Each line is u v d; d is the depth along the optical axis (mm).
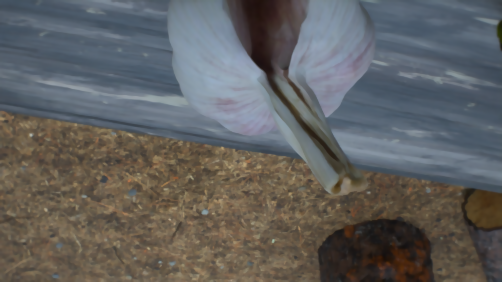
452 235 1773
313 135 238
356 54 249
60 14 275
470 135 325
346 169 232
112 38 284
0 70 292
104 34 282
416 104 311
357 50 249
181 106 309
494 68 298
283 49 245
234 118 257
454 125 320
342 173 231
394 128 321
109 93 303
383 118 317
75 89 301
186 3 239
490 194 1625
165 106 309
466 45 289
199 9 237
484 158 336
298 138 237
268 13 253
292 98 241
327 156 235
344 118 316
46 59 289
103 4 273
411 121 318
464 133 324
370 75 300
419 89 305
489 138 327
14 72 293
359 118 316
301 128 238
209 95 248
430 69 298
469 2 275
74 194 1637
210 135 321
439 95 308
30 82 297
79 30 280
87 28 280
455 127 321
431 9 277
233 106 251
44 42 283
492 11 278
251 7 261
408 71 298
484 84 304
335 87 252
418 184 1641
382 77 300
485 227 1591
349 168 236
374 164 337
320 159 232
